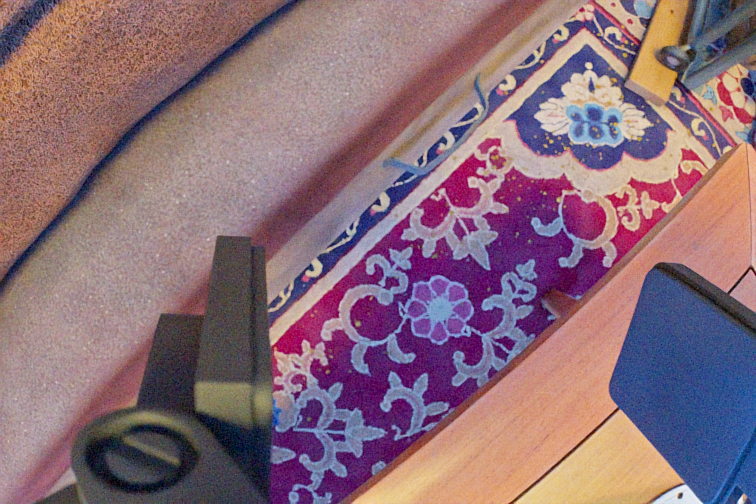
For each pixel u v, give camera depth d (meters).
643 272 0.289
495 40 0.530
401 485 0.285
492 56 0.625
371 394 0.787
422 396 0.783
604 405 0.283
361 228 0.810
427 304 0.795
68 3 0.241
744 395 0.074
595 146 0.802
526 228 0.798
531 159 0.807
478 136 0.814
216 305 0.059
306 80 0.443
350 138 0.457
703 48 0.760
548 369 0.287
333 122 0.445
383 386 0.787
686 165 0.793
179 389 0.057
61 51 0.256
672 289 0.093
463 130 0.816
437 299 0.795
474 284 0.794
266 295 0.066
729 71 0.803
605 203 0.795
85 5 0.247
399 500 0.285
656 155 0.797
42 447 0.440
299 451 0.785
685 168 0.793
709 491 0.078
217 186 0.440
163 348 0.064
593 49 0.818
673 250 0.289
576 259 0.790
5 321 0.439
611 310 0.288
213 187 0.440
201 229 0.438
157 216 0.439
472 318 0.790
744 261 0.286
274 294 0.742
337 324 0.799
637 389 0.101
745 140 0.791
